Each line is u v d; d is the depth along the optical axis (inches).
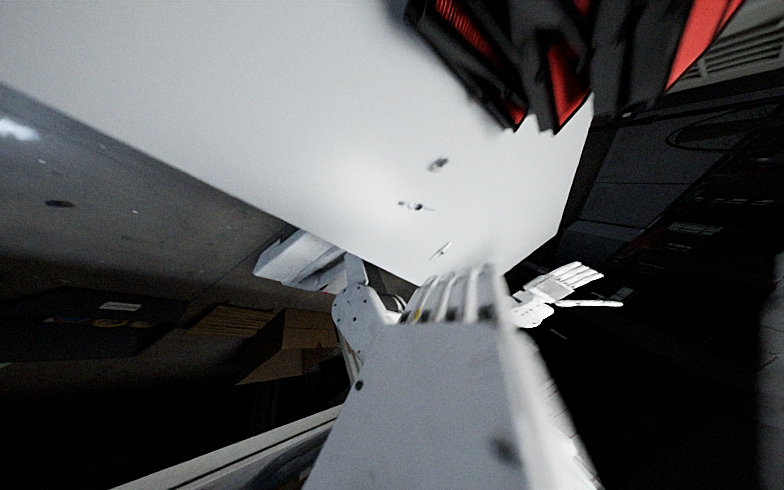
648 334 167.14
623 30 5.43
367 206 11.87
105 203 24.57
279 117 7.31
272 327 48.42
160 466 76.92
